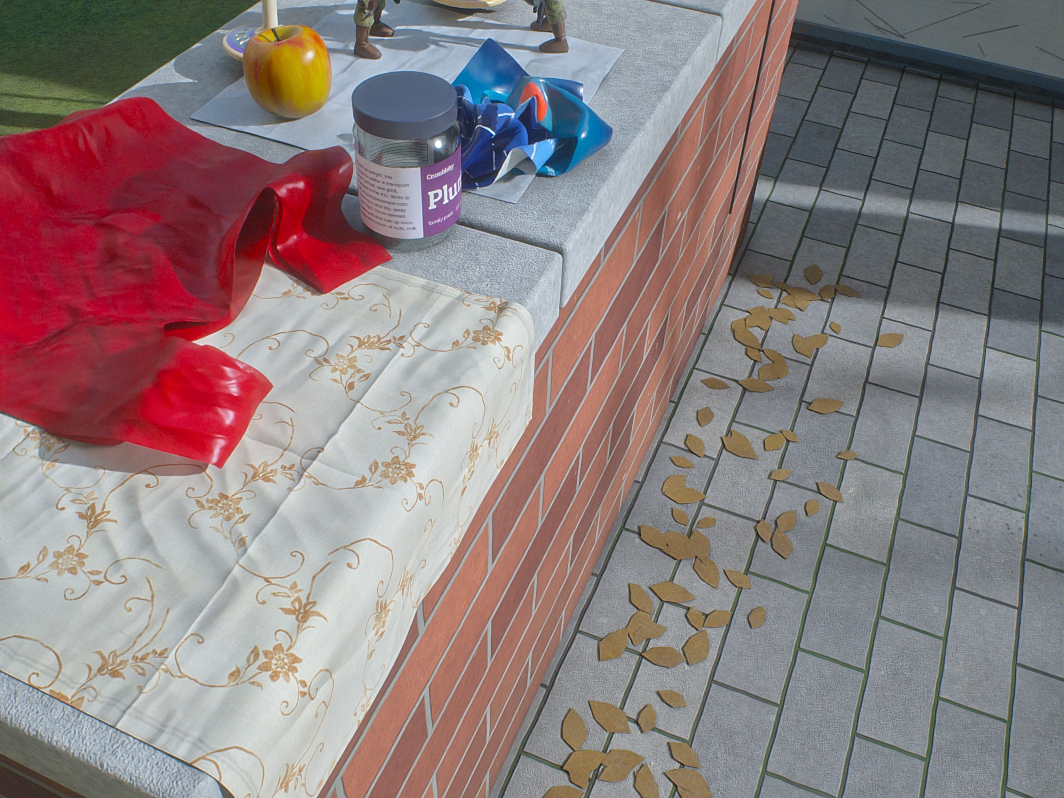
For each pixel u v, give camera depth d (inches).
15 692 17.29
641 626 56.08
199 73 33.30
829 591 58.28
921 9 101.02
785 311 76.22
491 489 31.80
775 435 66.94
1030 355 73.92
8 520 19.89
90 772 16.71
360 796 28.50
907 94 102.23
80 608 18.53
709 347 73.05
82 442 21.40
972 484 64.61
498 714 44.57
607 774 49.84
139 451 21.33
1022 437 67.82
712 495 63.12
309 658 18.30
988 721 52.68
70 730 16.85
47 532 19.72
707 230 60.56
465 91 29.21
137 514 20.14
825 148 93.73
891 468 65.33
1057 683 54.42
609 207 30.14
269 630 18.36
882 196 88.32
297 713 18.17
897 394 70.33
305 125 30.88
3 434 21.49
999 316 77.03
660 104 33.04
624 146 30.96
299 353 23.70
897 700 53.40
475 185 28.83
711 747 51.15
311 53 29.44
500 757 48.50
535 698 52.75
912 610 57.54
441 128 24.50
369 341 24.10
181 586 18.98
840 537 61.13
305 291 25.33
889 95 101.87
